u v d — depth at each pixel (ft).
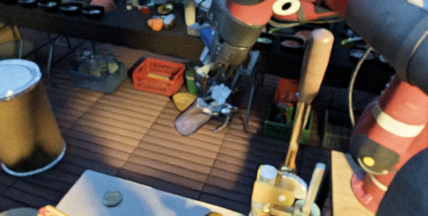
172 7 8.457
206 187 7.107
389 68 6.242
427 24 1.231
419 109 2.174
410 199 0.784
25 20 8.497
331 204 3.637
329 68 6.585
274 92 9.098
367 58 6.415
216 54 1.991
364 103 9.583
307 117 8.272
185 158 7.760
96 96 9.602
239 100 9.586
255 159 7.774
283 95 9.754
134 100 9.488
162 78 10.187
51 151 7.338
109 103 9.354
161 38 7.455
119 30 7.700
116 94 9.702
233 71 2.331
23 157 6.948
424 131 2.887
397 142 2.388
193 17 7.655
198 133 8.446
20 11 8.341
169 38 7.384
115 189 3.374
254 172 7.461
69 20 8.003
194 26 2.170
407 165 0.843
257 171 7.486
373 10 1.442
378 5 1.426
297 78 6.960
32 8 8.376
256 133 8.489
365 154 2.598
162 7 8.504
